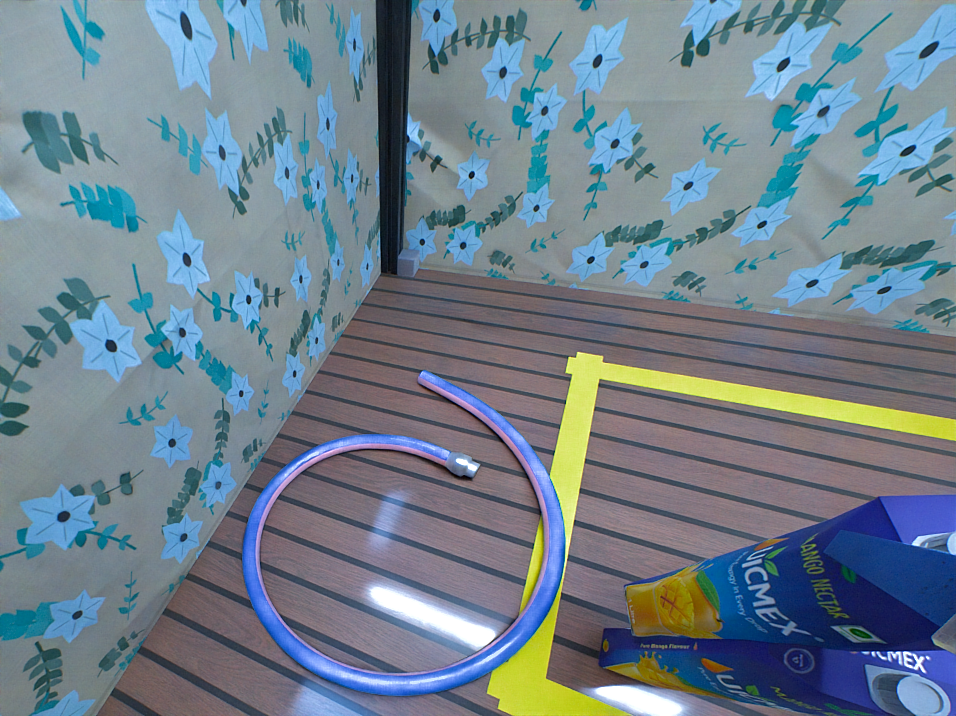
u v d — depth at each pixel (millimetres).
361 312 517
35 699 243
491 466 373
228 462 356
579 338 446
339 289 450
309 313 404
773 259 391
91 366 206
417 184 461
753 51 293
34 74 147
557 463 366
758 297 423
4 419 176
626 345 432
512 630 283
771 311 429
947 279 354
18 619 215
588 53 325
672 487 341
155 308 230
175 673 311
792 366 391
